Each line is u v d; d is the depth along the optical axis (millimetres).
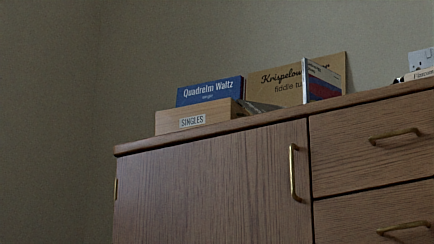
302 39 2108
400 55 2007
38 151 1928
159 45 2235
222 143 1528
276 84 2054
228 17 2206
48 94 2014
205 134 1542
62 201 1985
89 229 2054
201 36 2206
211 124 1549
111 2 2353
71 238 1991
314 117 1495
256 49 2136
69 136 2071
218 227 1457
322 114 1493
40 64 2003
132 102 2181
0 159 1782
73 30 2183
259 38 2148
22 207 1826
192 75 2161
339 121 1477
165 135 1566
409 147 1417
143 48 2247
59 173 1996
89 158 2143
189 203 1495
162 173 1538
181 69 2179
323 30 2101
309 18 2129
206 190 1496
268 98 2034
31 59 1970
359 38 2060
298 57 2089
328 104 1493
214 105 1695
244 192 1472
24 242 1808
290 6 2162
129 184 1549
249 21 2180
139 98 2180
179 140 1554
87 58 2228
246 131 1524
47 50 2045
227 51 2160
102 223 2050
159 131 1699
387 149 1428
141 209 1519
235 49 2155
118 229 1515
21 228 1807
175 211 1496
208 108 1695
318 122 1489
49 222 1915
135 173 1556
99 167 2124
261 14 2178
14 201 1802
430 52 1950
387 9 2072
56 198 1963
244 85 1821
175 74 2178
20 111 1888
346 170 1433
